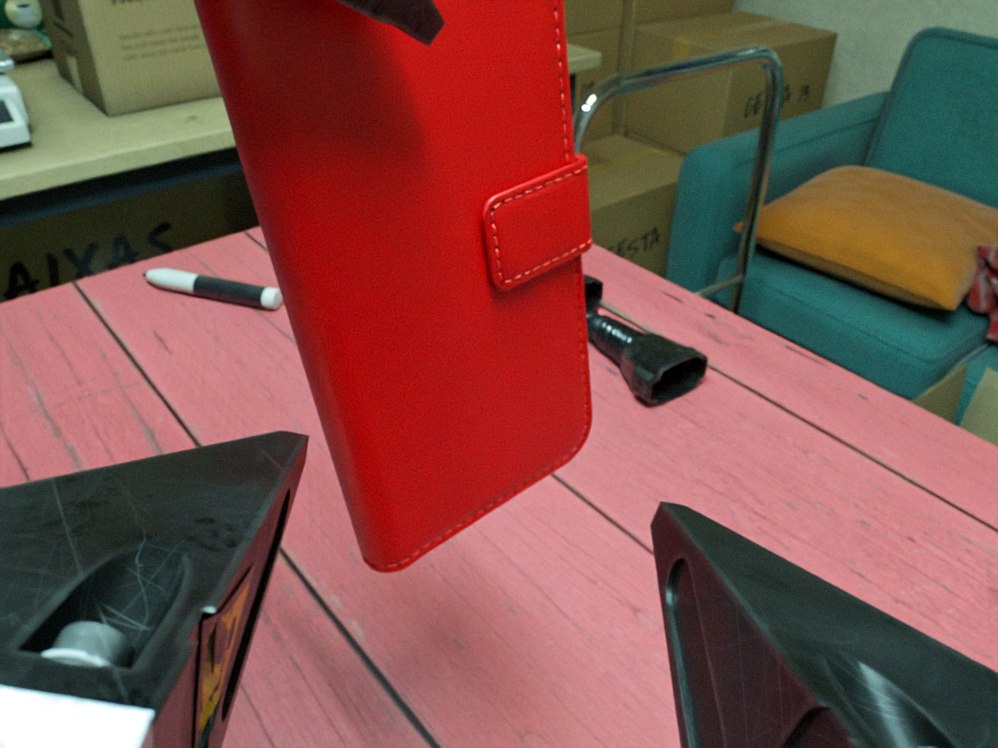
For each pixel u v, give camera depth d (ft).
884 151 5.414
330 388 0.583
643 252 5.651
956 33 5.005
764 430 1.724
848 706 0.228
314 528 1.477
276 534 0.334
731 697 0.279
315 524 1.485
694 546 0.338
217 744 0.260
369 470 0.627
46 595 0.194
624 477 1.599
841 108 5.630
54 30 3.511
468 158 0.571
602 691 1.208
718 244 5.072
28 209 2.931
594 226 5.194
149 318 2.073
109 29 3.094
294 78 0.471
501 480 0.729
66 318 2.070
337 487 1.566
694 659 0.321
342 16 0.475
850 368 4.463
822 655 0.258
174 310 2.107
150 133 3.094
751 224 4.179
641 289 2.225
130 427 1.709
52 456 1.629
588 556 1.429
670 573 0.359
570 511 1.520
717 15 6.295
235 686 0.279
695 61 3.346
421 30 0.455
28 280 4.583
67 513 0.239
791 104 5.939
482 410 0.678
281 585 1.367
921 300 4.202
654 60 5.847
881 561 1.423
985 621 1.315
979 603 1.346
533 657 1.256
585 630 1.299
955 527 1.492
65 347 1.959
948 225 4.404
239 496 0.281
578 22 5.591
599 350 1.972
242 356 1.934
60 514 0.237
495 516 1.507
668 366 1.738
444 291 0.604
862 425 1.741
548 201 0.623
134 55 3.195
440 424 0.654
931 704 0.240
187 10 3.239
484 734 1.149
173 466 0.294
